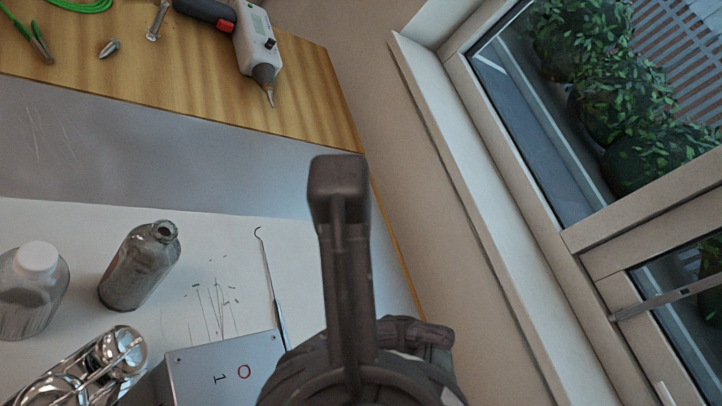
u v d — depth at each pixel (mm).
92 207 554
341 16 1246
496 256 788
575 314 841
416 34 1085
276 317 629
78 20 699
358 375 89
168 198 630
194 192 663
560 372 700
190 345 539
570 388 693
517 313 750
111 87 670
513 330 784
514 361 777
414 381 99
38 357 441
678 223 749
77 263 509
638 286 795
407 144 1014
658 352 755
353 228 100
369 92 1129
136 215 585
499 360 799
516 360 775
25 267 357
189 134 718
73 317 478
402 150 1024
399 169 1026
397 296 822
